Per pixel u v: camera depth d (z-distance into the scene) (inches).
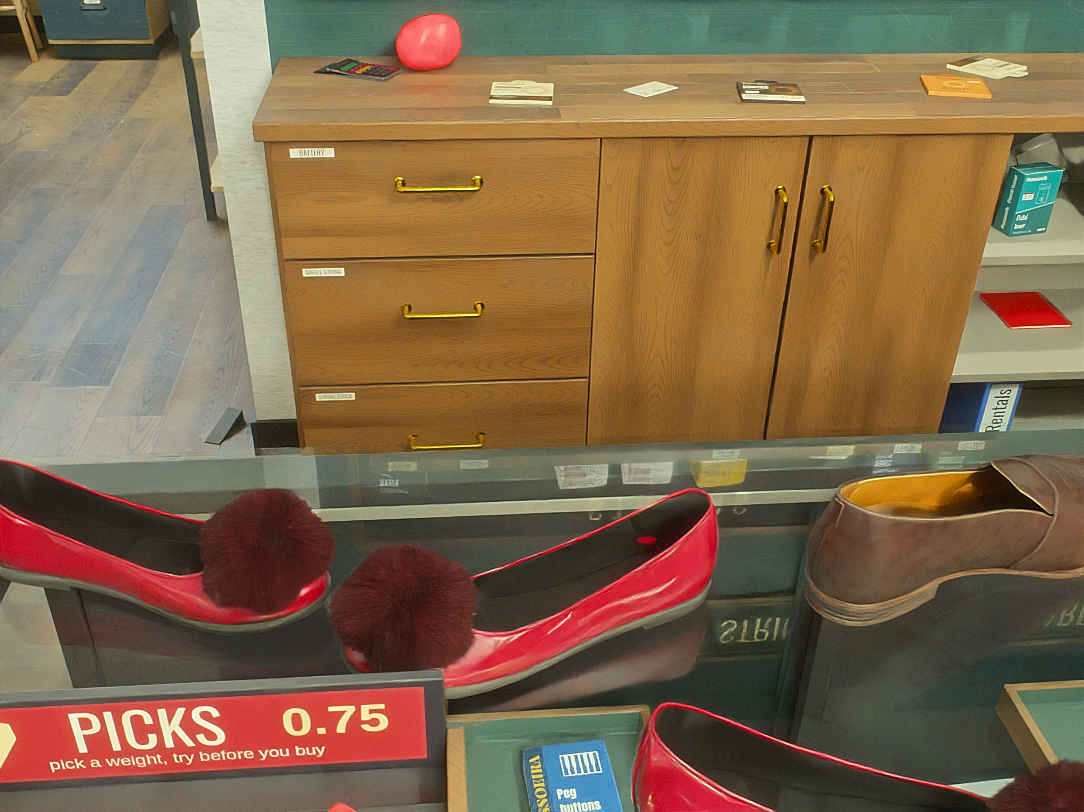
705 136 69.82
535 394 79.67
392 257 73.42
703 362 79.46
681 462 33.76
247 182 85.34
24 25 206.57
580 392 79.91
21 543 27.12
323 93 72.58
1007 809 19.68
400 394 78.66
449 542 35.20
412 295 74.53
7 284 127.44
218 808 20.66
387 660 23.46
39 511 29.24
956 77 77.62
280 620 25.96
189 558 28.29
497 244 73.06
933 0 82.44
